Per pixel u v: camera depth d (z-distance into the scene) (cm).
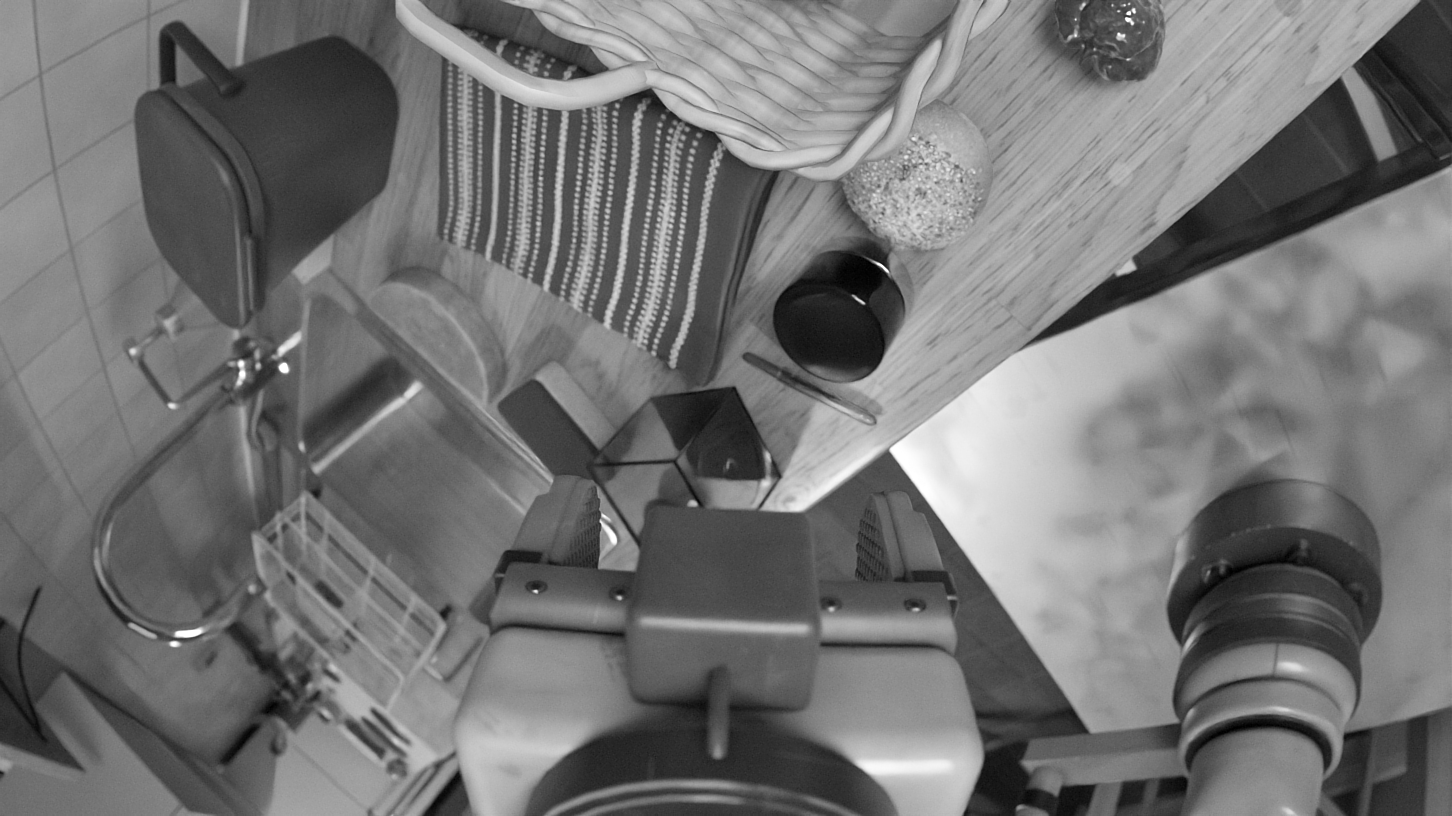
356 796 274.4
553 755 12.9
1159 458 51.3
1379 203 32.9
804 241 43.6
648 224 46.6
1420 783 122.4
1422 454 38.8
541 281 53.3
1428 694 47.5
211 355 89.1
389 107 51.0
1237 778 36.2
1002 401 55.6
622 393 59.3
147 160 43.3
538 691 13.8
